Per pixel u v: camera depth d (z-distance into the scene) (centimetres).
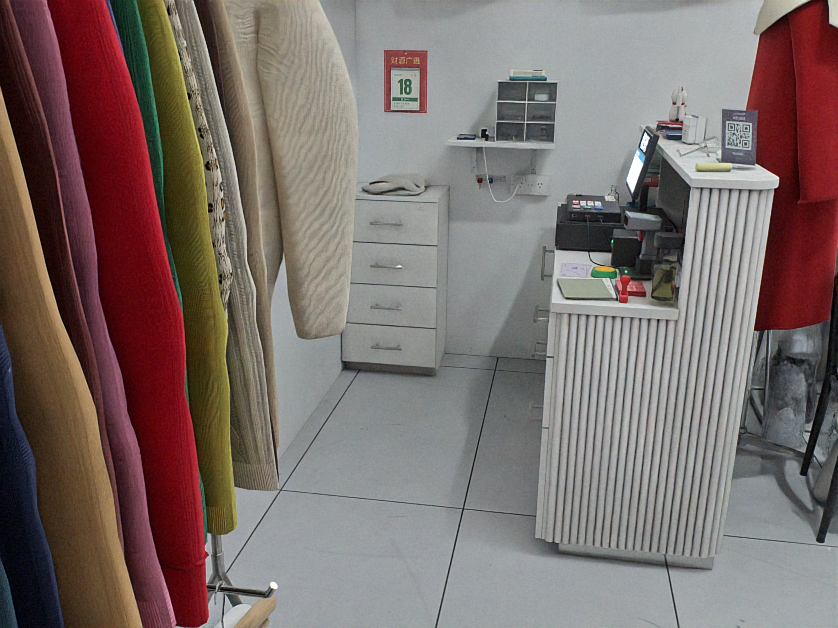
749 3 321.7
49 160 54.4
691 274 201.3
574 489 224.4
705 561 227.0
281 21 100.7
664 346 208.1
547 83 342.3
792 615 209.7
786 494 267.5
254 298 85.8
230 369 87.2
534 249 366.7
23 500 49.9
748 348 206.8
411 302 348.2
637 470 219.1
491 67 346.0
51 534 55.0
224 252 80.7
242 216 83.9
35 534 50.6
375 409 327.4
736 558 233.2
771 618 208.5
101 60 59.5
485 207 364.7
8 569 50.8
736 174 199.8
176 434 67.5
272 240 109.4
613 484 221.7
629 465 219.0
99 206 63.5
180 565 71.1
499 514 254.1
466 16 341.6
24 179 51.0
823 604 214.0
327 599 213.8
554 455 222.0
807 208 235.5
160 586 67.7
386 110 359.0
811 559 233.1
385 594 216.1
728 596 216.8
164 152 74.2
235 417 88.8
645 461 218.0
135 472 64.9
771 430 298.7
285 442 292.0
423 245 340.2
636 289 216.2
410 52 349.4
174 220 76.3
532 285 371.9
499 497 263.8
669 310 204.1
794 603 214.3
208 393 80.0
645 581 222.6
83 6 58.9
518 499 262.7
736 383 208.2
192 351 79.9
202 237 75.8
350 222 109.7
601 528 226.5
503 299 376.3
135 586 67.2
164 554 71.7
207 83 79.4
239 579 221.5
